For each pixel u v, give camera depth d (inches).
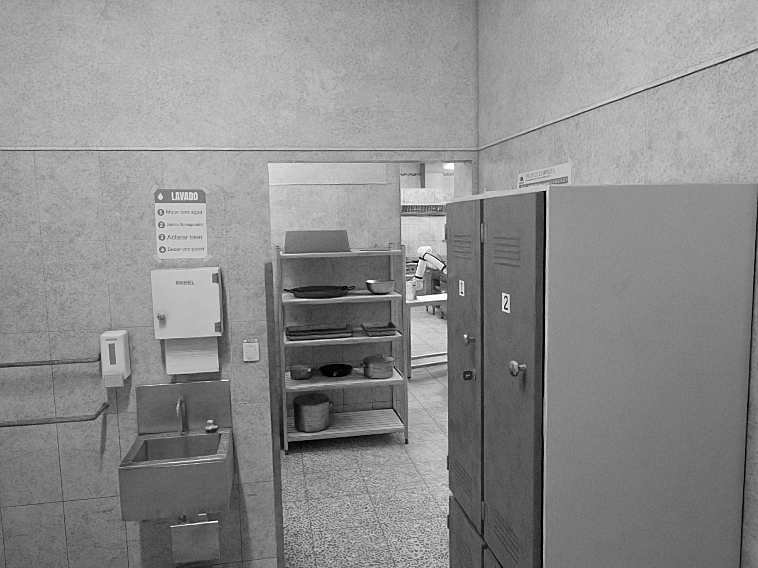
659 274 44.73
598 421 45.09
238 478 104.98
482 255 54.80
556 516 45.28
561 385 44.19
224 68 97.37
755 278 46.36
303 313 192.11
